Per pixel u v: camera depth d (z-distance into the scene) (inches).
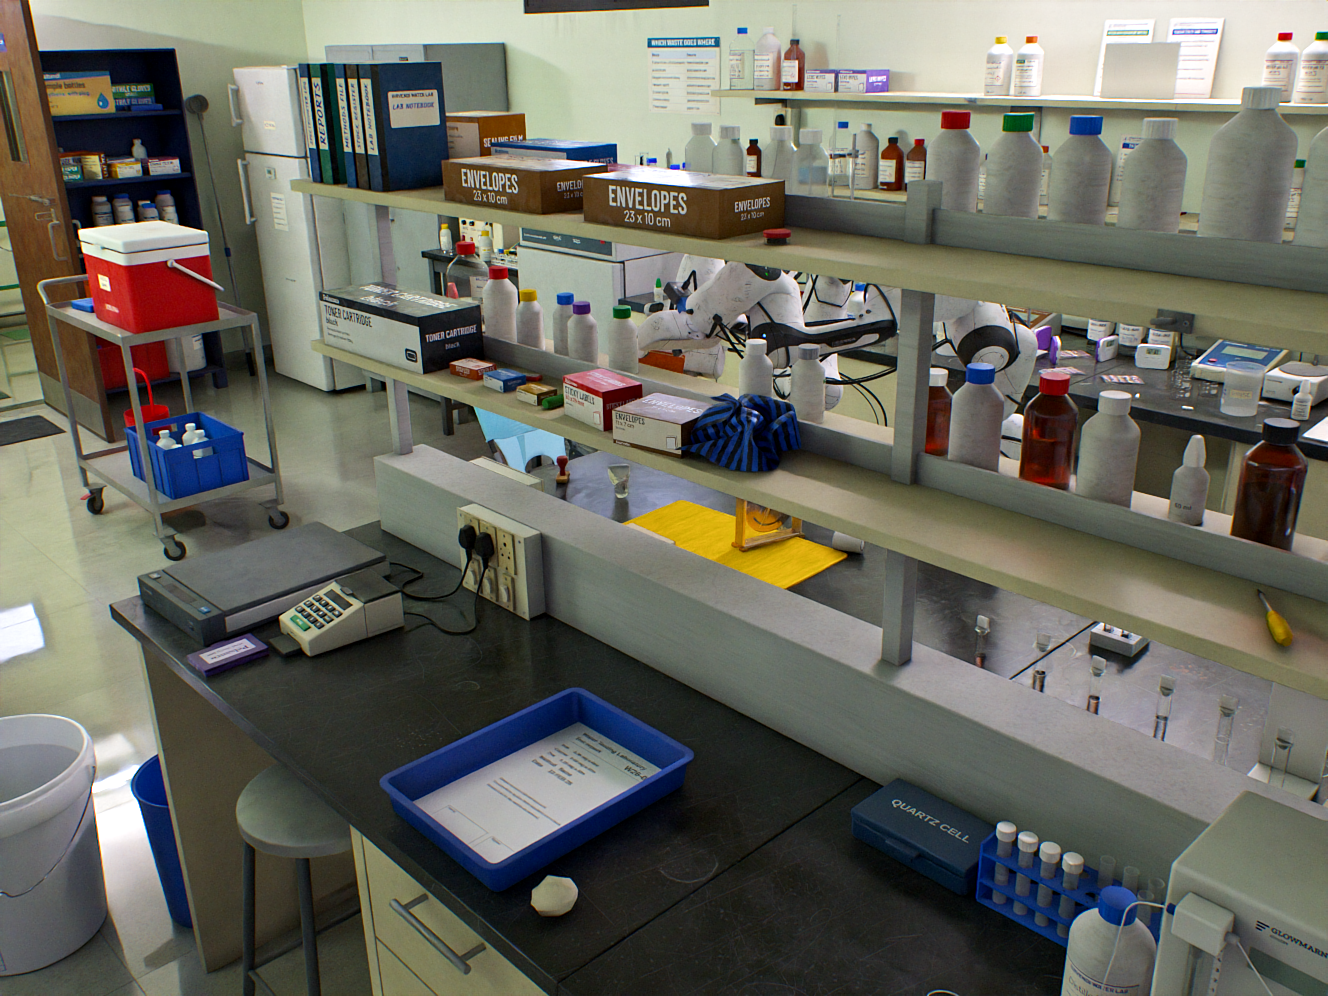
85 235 170.23
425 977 63.67
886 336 83.64
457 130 81.29
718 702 71.26
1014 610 81.91
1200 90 132.82
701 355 93.56
